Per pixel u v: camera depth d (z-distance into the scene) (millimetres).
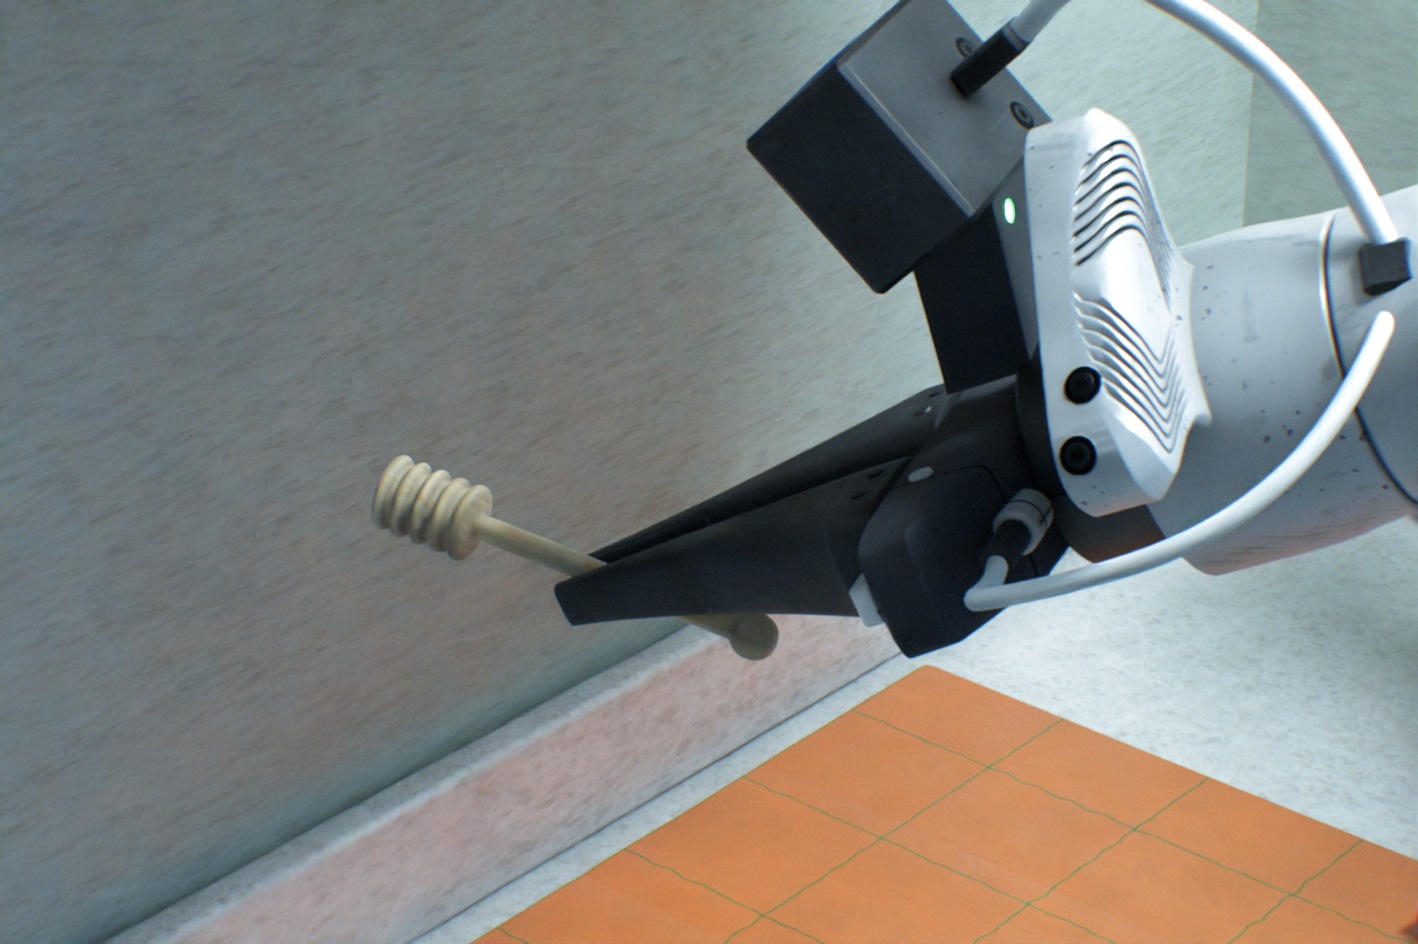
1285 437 705
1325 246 712
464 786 1220
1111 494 679
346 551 1167
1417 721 1367
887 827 1293
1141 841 1283
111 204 1038
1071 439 678
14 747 1073
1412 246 695
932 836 1288
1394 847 1280
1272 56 708
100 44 1016
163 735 1124
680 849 1280
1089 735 1357
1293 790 1318
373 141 1118
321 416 1138
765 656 813
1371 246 697
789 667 1359
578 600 820
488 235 1176
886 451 791
